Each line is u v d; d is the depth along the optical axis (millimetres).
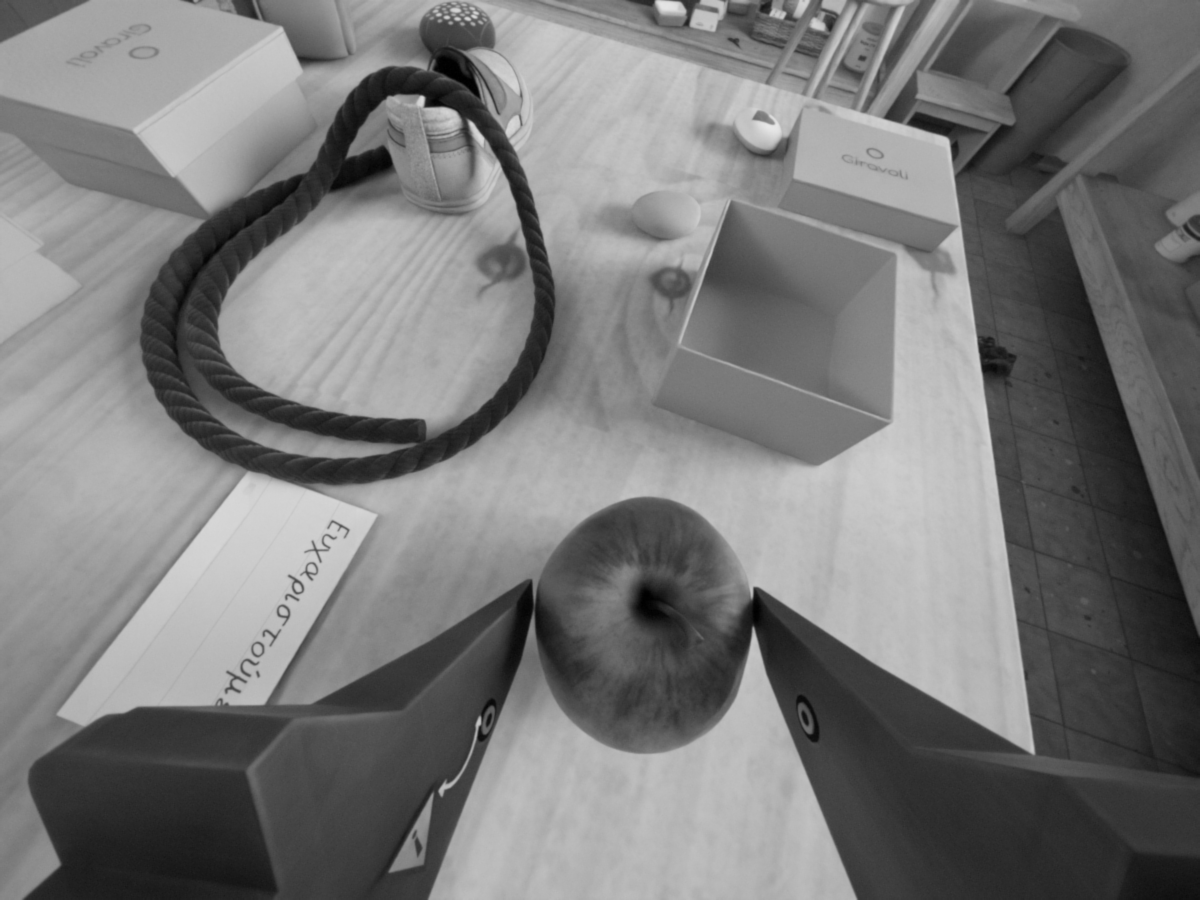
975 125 1635
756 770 133
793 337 215
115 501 148
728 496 174
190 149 188
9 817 111
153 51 192
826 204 255
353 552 147
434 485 163
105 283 188
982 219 1693
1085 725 885
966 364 222
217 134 197
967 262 1555
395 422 161
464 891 114
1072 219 1424
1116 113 1793
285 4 245
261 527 149
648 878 119
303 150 242
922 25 1366
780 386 148
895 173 262
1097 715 896
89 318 179
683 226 230
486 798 123
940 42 1603
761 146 278
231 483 155
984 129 1637
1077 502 1133
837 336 215
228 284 190
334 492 157
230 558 143
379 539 152
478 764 88
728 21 1703
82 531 143
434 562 150
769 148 278
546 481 168
